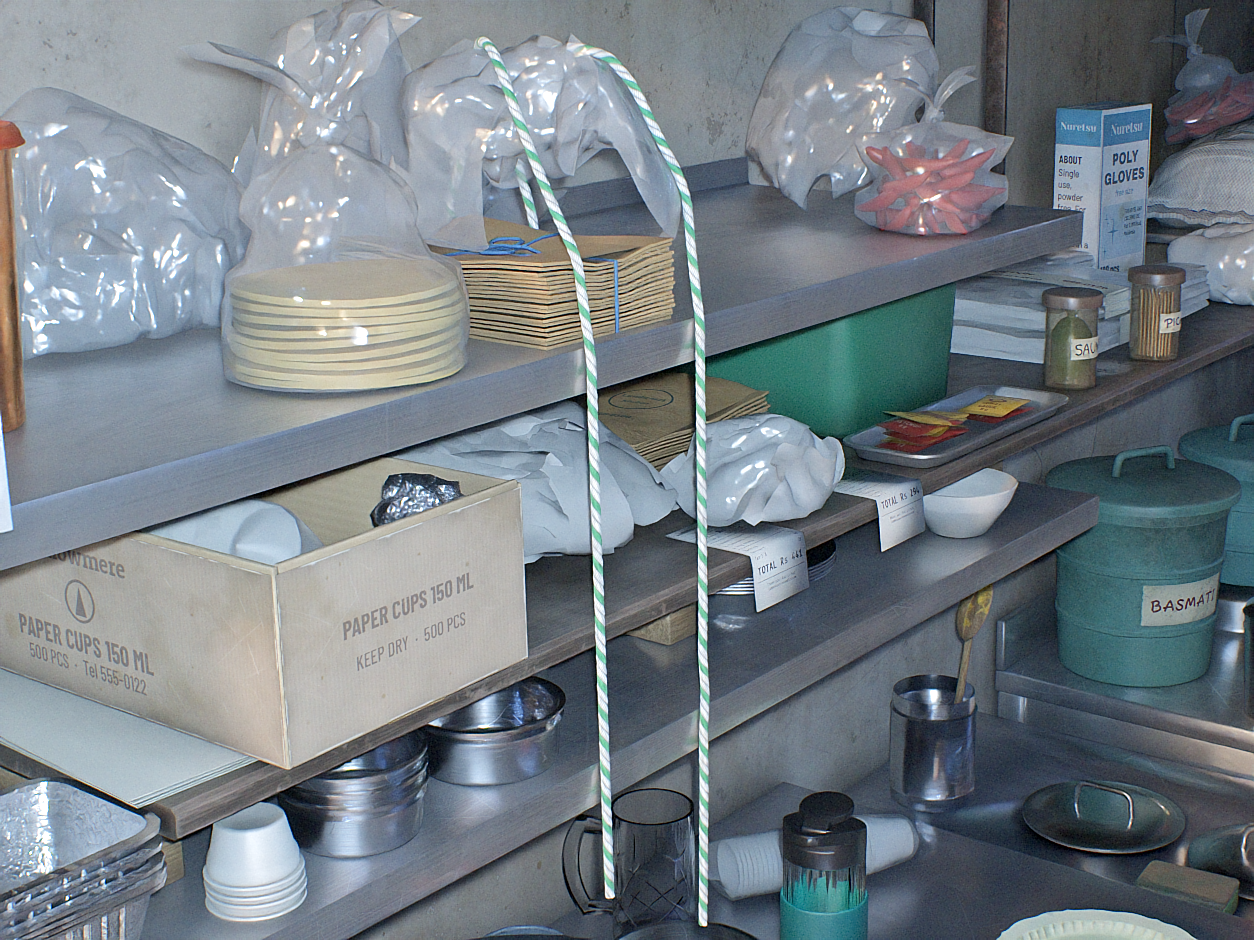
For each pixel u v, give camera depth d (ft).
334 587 3.462
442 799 3.987
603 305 4.330
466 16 5.203
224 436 3.258
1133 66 8.555
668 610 4.394
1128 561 7.946
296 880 3.555
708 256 4.951
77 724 3.656
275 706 3.414
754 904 6.172
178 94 4.492
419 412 3.554
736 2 6.153
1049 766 7.598
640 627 4.859
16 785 3.449
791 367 5.654
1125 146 7.790
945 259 5.013
